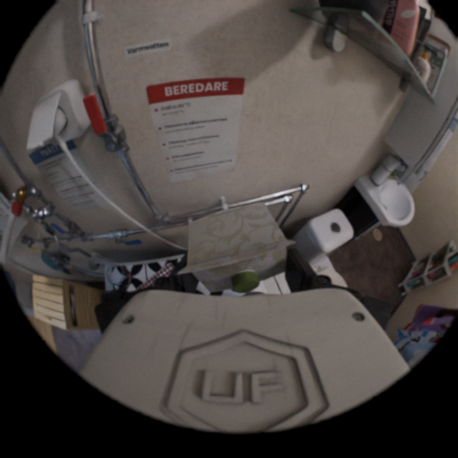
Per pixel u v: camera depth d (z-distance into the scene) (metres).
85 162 0.208
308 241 0.661
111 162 0.237
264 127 0.305
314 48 0.198
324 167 0.508
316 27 0.167
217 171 0.354
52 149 0.152
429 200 1.000
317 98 0.284
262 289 0.413
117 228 0.387
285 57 0.204
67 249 0.281
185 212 0.392
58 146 0.157
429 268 0.700
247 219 0.124
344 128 0.385
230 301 0.051
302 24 0.162
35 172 0.148
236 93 0.233
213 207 0.411
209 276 0.098
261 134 0.316
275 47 0.188
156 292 0.051
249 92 0.239
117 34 0.104
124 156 0.206
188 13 0.121
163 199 0.363
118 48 0.119
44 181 0.174
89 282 0.812
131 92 0.172
